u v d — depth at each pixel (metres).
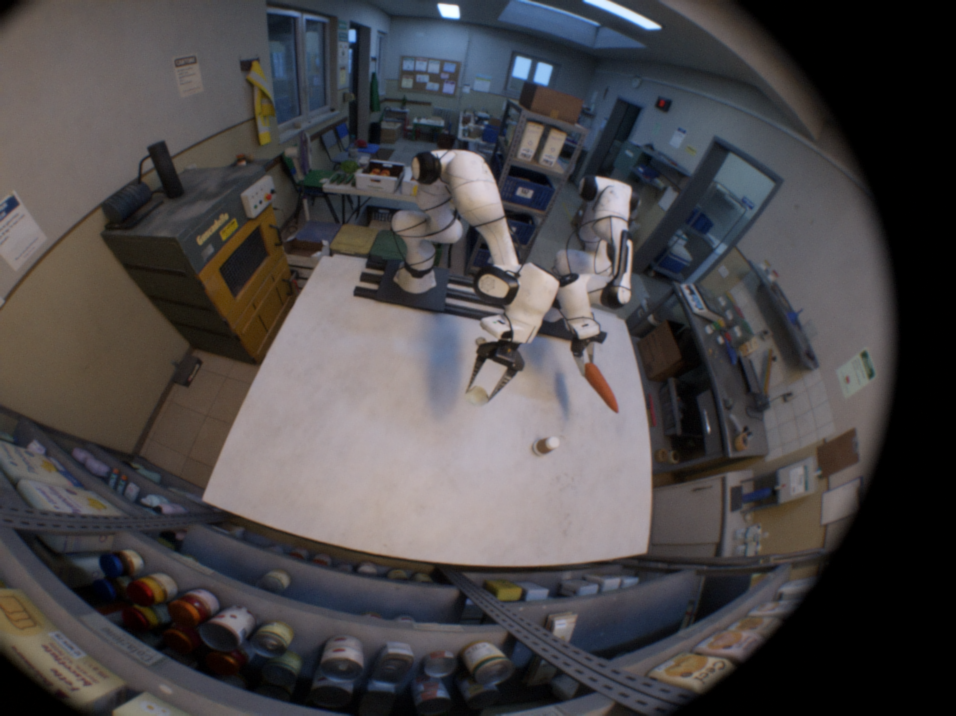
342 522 0.757
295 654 0.284
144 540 0.405
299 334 1.160
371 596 0.612
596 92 3.093
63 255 0.817
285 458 0.870
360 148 3.440
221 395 1.803
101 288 1.088
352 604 0.592
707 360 1.075
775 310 0.833
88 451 0.981
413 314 1.244
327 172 2.706
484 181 0.566
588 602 0.430
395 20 3.082
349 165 2.157
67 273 0.865
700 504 0.878
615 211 0.630
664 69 1.300
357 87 3.661
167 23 0.568
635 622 0.328
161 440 1.568
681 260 2.514
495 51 3.297
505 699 0.230
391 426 0.955
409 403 1.007
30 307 0.703
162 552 0.393
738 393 0.925
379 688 0.221
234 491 0.787
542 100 1.152
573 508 0.765
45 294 0.771
